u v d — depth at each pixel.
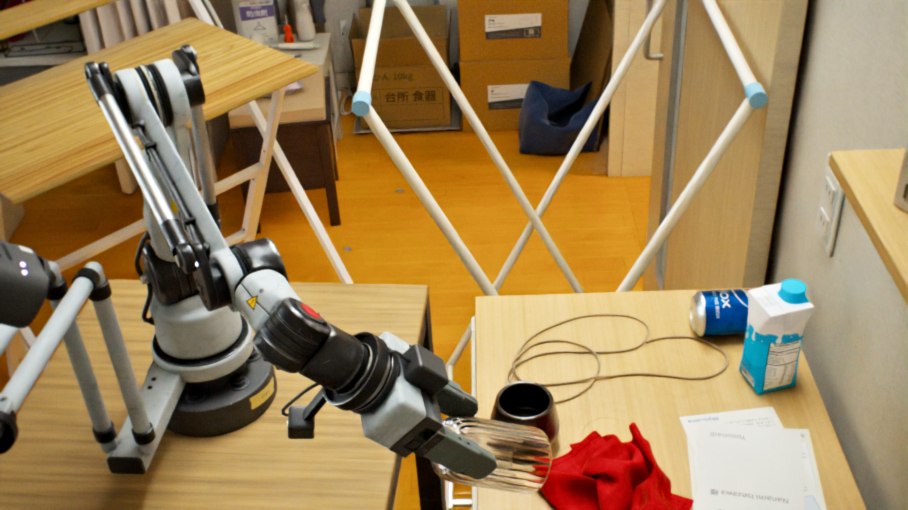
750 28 1.547
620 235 3.164
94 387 1.105
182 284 1.201
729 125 1.484
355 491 1.208
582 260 3.068
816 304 1.434
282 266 0.911
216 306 0.903
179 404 1.277
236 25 3.951
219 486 1.225
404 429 0.879
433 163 3.574
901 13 1.107
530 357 1.434
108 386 1.380
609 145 3.375
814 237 1.432
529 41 3.546
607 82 3.453
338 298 1.513
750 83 1.463
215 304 0.899
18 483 1.245
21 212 3.386
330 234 3.246
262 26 3.491
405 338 1.431
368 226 3.273
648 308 1.515
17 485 1.242
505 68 3.598
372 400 0.875
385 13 3.760
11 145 2.241
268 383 1.319
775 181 1.540
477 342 1.471
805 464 1.254
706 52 1.860
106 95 0.981
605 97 2.072
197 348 1.245
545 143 3.513
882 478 1.209
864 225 0.913
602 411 1.346
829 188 1.333
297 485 1.220
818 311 1.426
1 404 0.789
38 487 1.238
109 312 1.038
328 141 3.106
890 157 0.981
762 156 1.516
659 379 1.390
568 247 3.126
